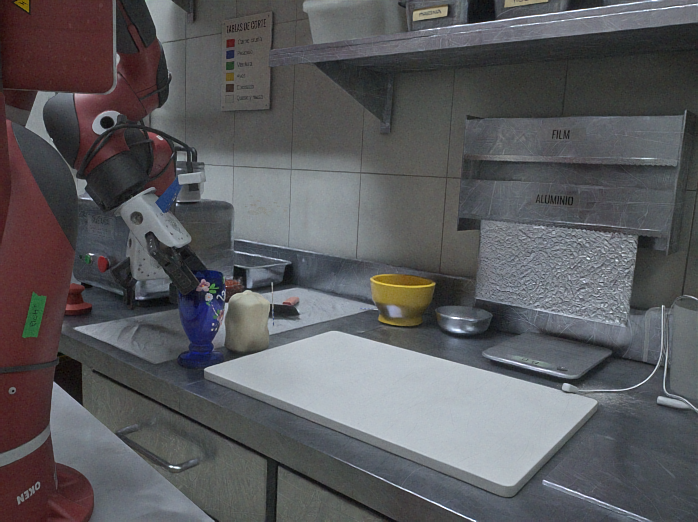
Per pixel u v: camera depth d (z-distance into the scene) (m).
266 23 1.659
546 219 1.116
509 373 0.997
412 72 1.381
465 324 1.178
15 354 0.495
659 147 0.984
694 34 0.904
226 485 0.821
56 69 0.504
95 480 0.630
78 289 1.236
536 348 1.087
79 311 1.230
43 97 2.593
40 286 0.514
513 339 1.140
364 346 1.063
